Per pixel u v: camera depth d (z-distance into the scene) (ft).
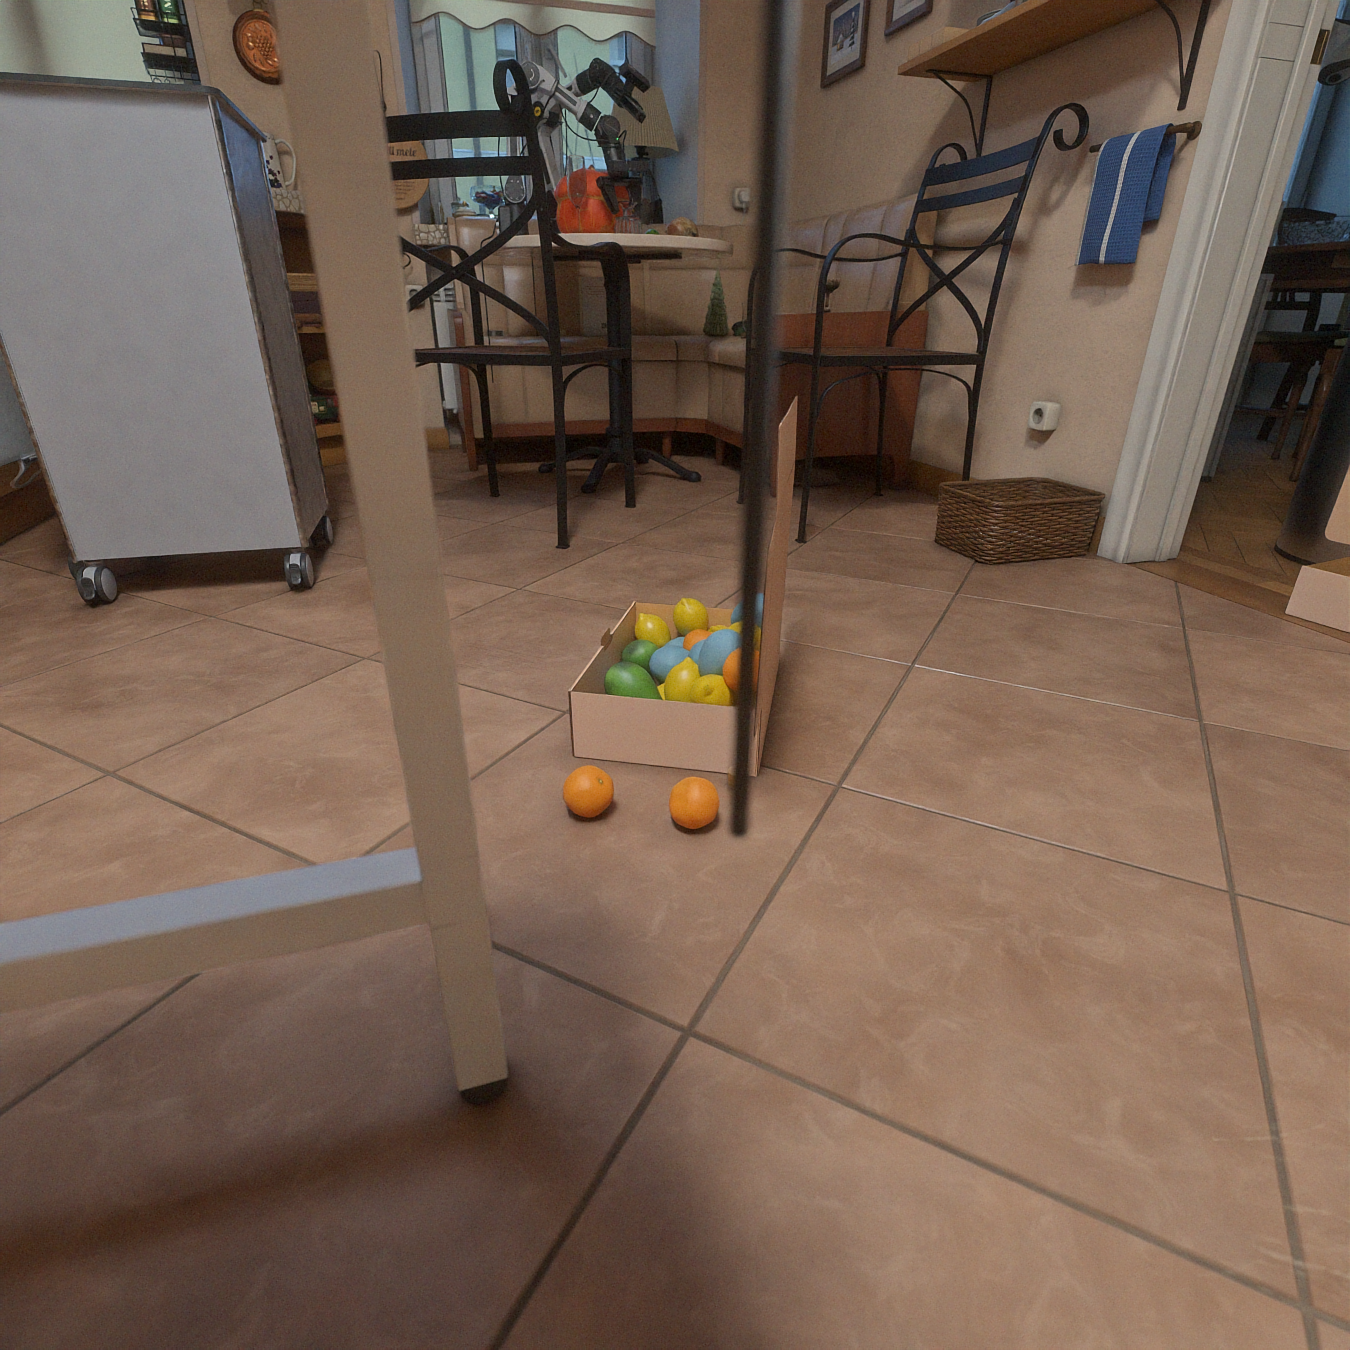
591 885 2.642
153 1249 1.612
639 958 2.344
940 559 6.164
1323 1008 2.186
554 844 2.845
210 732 3.587
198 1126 1.856
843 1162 1.783
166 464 4.921
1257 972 2.305
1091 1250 1.618
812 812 3.034
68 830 2.908
